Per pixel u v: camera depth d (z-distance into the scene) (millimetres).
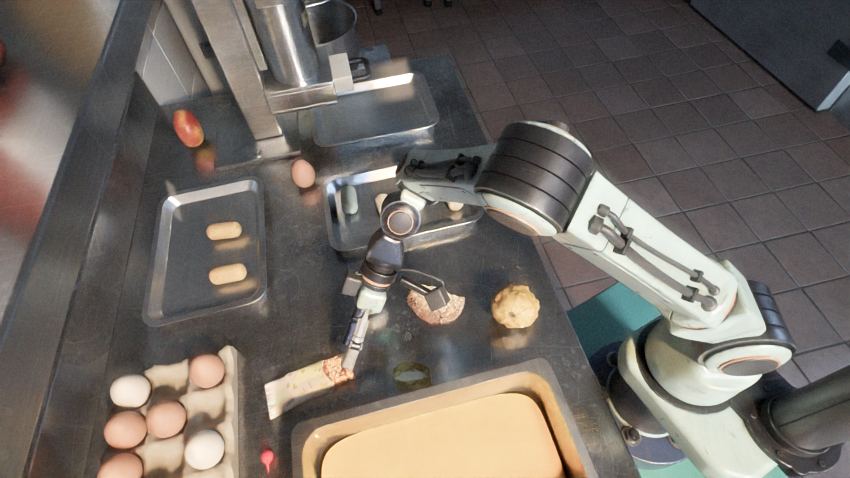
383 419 546
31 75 276
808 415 418
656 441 598
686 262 341
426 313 657
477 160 338
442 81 997
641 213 317
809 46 2060
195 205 813
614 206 306
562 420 513
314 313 677
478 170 335
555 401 524
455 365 619
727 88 2257
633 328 738
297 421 587
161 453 562
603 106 2225
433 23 2761
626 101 2237
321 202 807
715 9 2524
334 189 813
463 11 2826
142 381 589
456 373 613
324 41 1403
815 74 2060
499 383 551
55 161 228
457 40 2638
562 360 616
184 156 898
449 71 1018
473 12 2813
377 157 867
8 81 274
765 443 461
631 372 523
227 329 669
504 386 562
